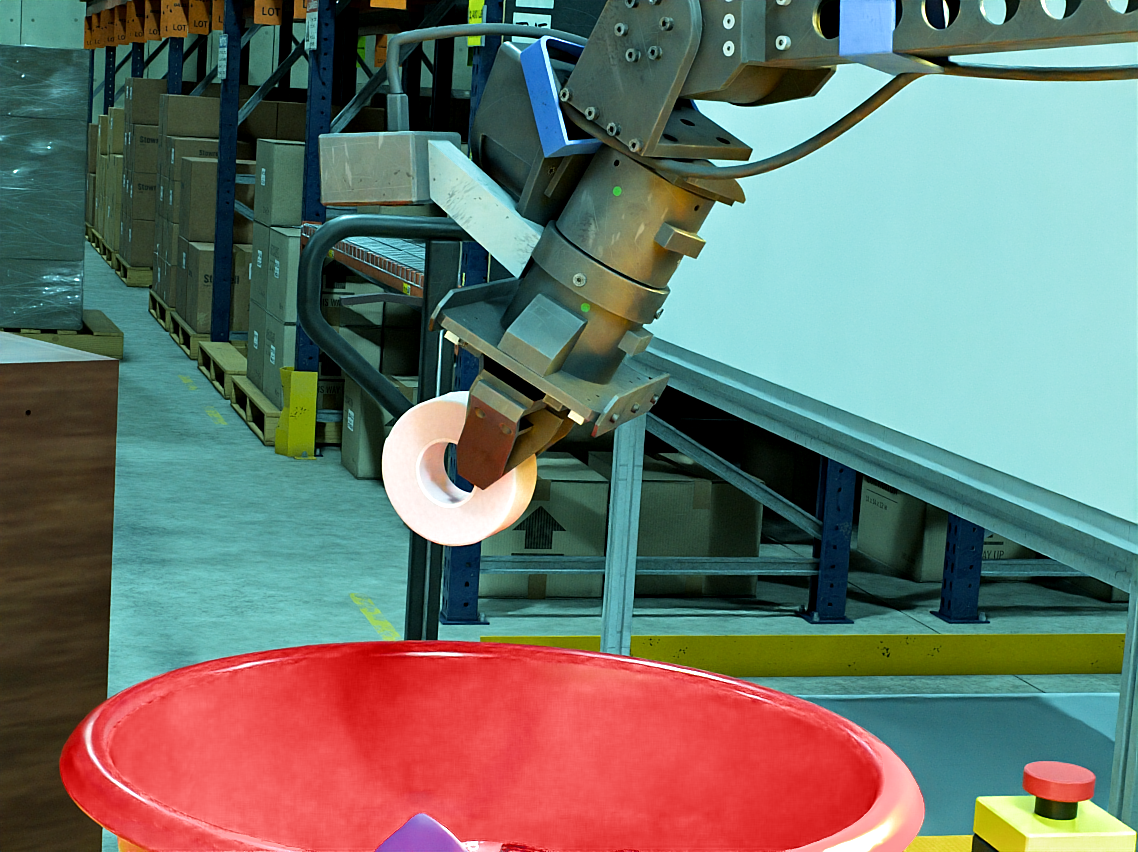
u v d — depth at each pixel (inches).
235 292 412.15
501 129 39.47
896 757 41.17
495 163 39.97
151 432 322.85
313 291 110.74
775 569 226.59
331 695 46.42
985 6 98.29
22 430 85.50
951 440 100.55
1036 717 159.60
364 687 46.79
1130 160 85.66
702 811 45.92
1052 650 211.08
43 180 397.64
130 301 513.66
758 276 125.62
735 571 225.22
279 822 45.64
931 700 162.48
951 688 203.63
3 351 88.14
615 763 47.01
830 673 205.09
